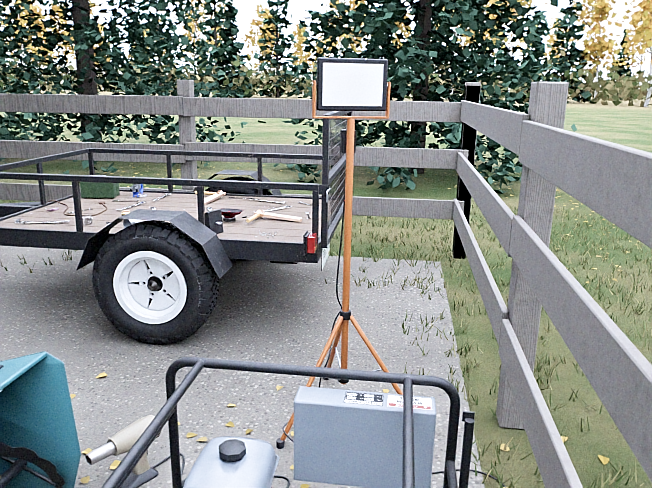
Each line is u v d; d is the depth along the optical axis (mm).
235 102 4291
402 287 3682
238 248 2852
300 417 1342
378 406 1317
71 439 1659
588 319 1185
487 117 2773
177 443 1515
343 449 1349
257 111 4286
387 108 1981
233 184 2770
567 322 1328
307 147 4304
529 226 1991
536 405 1568
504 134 2283
